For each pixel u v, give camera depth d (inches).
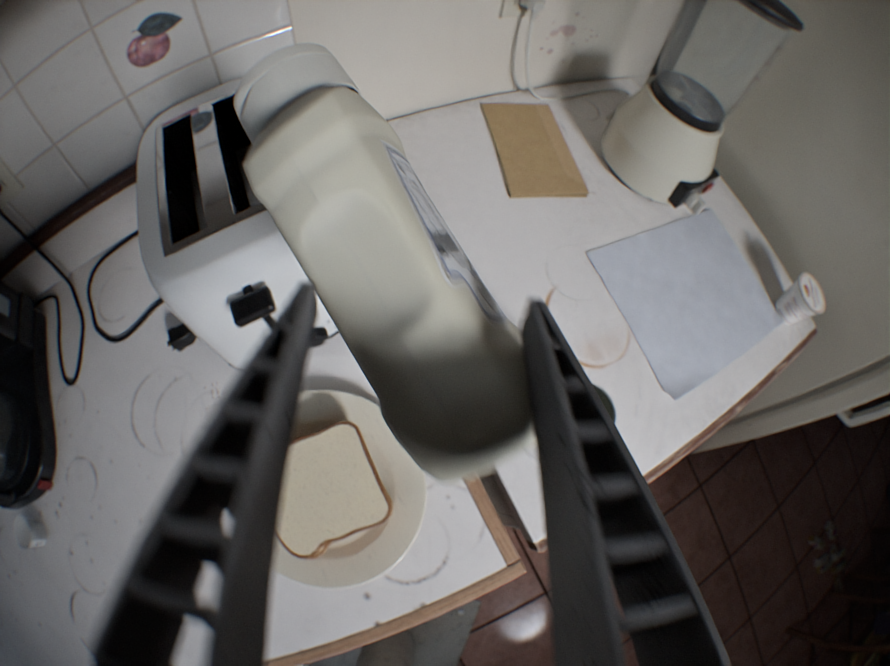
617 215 21.64
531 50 22.04
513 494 16.57
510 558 15.49
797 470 53.05
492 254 20.17
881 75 9.19
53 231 15.10
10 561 12.22
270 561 2.86
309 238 4.18
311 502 13.95
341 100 4.03
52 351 16.73
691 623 2.12
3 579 11.61
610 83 26.24
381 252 4.09
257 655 2.26
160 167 11.83
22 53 6.94
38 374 14.97
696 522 50.10
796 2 11.68
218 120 13.76
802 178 19.11
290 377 3.54
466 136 22.81
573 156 22.92
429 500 16.13
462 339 4.05
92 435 15.61
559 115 24.18
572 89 25.40
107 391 16.41
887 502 50.67
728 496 51.46
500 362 4.06
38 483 13.16
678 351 19.10
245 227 11.14
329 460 14.50
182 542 2.34
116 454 15.49
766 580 46.69
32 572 12.42
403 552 14.72
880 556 46.35
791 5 12.19
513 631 44.69
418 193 4.74
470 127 23.11
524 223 20.92
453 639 43.63
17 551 12.60
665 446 17.54
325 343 17.99
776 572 47.08
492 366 4.02
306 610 14.23
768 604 45.18
